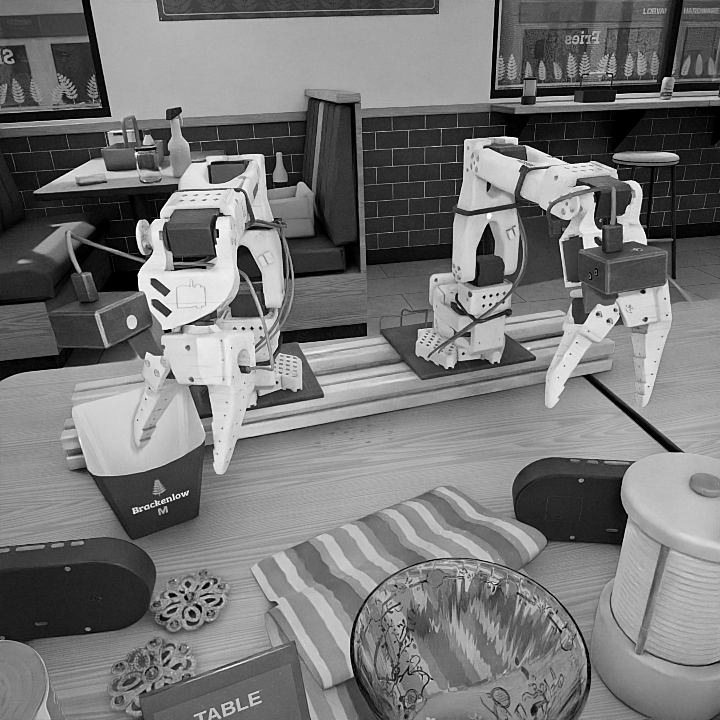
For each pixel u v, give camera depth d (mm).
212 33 3122
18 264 2399
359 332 2708
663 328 457
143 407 433
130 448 527
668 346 828
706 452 600
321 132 2749
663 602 331
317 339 2684
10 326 2384
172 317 397
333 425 672
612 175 470
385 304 3156
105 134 3220
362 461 608
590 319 444
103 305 349
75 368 831
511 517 524
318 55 3259
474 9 3304
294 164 3468
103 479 471
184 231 393
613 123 3714
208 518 537
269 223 487
